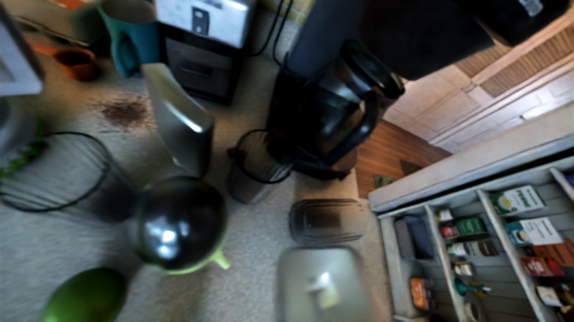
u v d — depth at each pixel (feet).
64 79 0.751
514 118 7.277
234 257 0.715
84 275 0.416
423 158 8.116
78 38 0.749
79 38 0.751
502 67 5.432
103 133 0.722
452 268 3.190
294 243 0.844
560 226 2.497
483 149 2.914
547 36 4.496
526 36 0.395
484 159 2.870
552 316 2.098
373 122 0.565
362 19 0.563
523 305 2.628
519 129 2.513
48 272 0.471
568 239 2.299
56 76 0.742
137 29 0.709
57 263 0.488
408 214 4.674
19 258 0.457
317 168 0.962
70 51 0.749
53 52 0.705
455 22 0.379
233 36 0.716
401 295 3.906
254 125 1.089
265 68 1.413
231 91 1.069
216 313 0.599
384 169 6.373
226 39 0.726
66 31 0.724
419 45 0.462
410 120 8.010
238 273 0.692
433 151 9.006
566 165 2.205
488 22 0.403
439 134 8.647
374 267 4.295
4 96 0.517
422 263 4.363
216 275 0.658
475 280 3.378
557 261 2.179
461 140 8.942
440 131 8.457
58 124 0.661
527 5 0.331
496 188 3.000
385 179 5.656
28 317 0.414
